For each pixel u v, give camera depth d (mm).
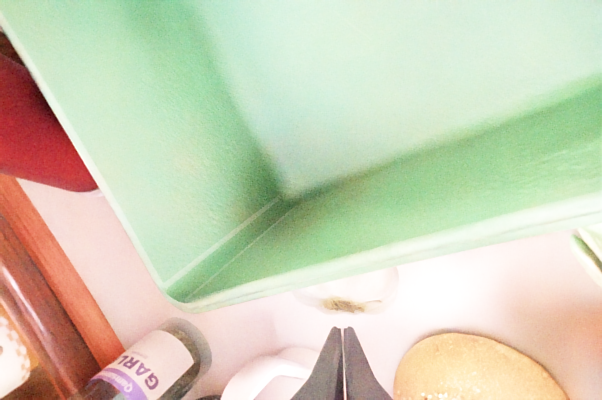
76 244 350
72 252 356
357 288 189
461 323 212
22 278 322
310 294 199
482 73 167
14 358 368
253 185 215
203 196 193
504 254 190
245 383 194
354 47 186
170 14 208
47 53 164
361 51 186
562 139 124
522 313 196
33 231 350
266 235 196
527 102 162
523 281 191
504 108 167
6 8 159
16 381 377
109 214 317
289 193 226
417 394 201
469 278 202
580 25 150
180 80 201
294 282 136
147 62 192
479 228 102
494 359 191
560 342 193
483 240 104
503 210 101
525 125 153
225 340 303
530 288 190
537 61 158
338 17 185
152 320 337
